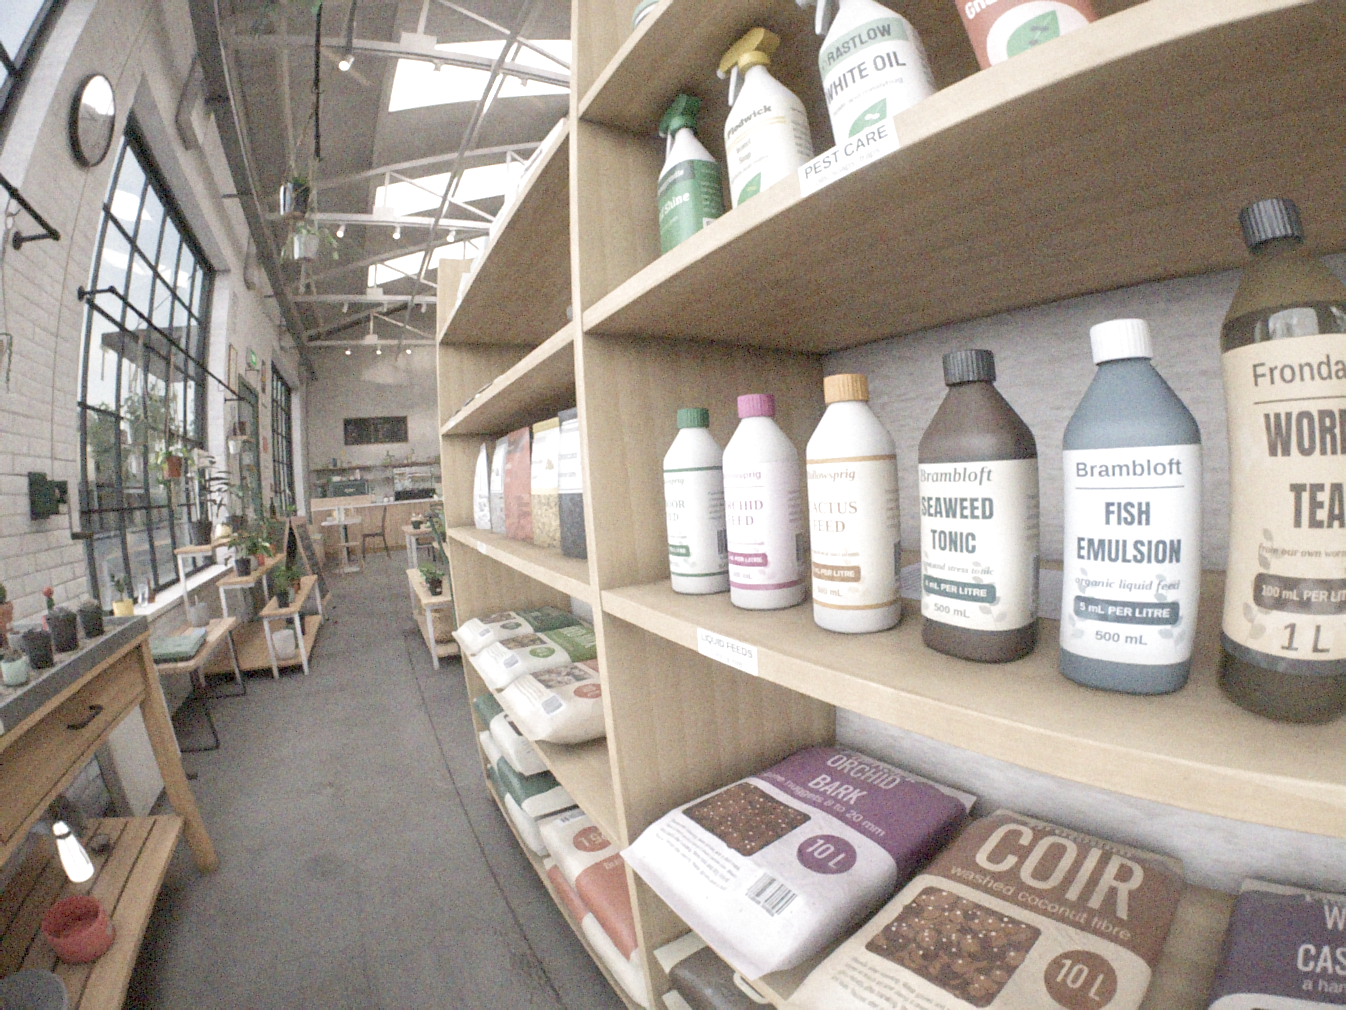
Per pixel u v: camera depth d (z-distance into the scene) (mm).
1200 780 131
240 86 2700
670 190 536
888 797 553
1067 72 153
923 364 655
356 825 1392
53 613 674
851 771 627
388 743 2011
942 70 474
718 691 689
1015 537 274
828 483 378
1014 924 311
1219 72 114
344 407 10384
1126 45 126
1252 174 175
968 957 292
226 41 1931
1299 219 124
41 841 589
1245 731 138
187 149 2070
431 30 3346
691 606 501
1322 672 115
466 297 1204
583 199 588
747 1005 458
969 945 304
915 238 354
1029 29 205
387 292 9651
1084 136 195
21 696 418
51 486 1039
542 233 915
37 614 950
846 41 317
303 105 3434
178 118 1785
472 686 1618
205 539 2556
